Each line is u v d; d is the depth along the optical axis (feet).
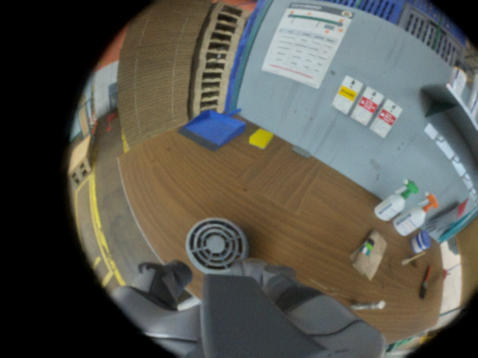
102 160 1.863
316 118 1.811
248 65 1.754
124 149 3.052
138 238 1.749
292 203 1.333
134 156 0.904
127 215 1.882
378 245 1.177
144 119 2.736
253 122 2.316
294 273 0.241
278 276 0.215
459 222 1.048
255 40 1.447
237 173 1.381
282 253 0.939
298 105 1.821
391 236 1.401
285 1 0.847
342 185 1.851
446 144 1.009
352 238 1.235
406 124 1.264
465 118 0.464
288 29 1.195
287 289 0.167
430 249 1.376
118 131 3.272
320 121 1.808
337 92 1.498
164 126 3.770
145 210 0.675
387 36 0.754
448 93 0.479
